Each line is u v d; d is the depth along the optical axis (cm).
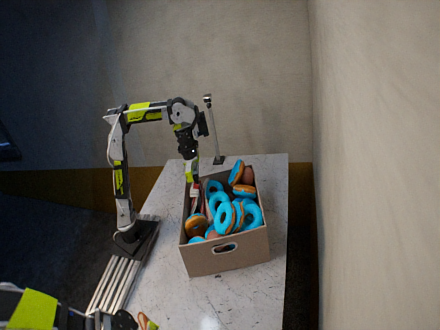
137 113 74.3
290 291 158.1
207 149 185.2
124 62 166.6
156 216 107.9
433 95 13.4
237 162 94.9
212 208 92.5
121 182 83.7
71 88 191.9
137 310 78.2
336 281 56.2
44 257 224.5
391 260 21.2
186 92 166.9
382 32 21.7
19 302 34.9
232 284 80.7
